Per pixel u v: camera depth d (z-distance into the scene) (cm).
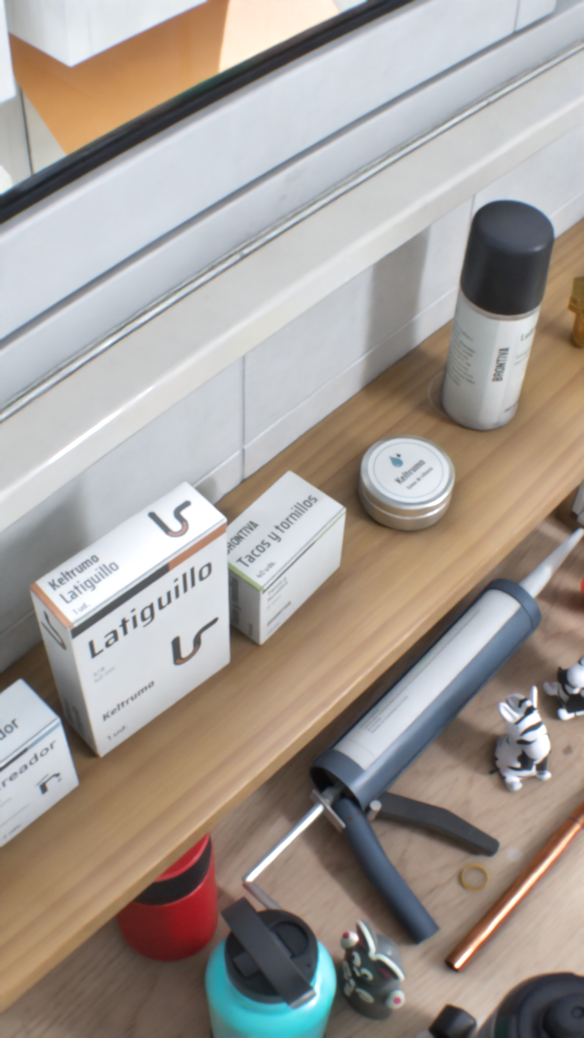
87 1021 81.5
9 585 61.7
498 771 94.4
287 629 68.1
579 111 70.2
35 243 49.2
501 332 69.9
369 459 72.2
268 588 63.5
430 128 66.6
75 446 52.6
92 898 58.4
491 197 76.6
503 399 74.8
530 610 98.0
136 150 51.1
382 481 71.3
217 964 64.7
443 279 78.5
